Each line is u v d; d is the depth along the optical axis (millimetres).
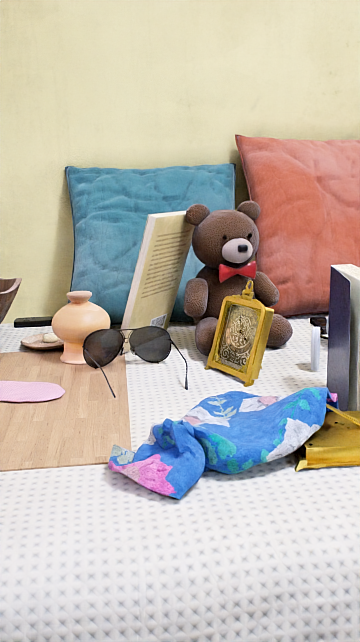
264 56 1298
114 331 970
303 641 521
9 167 1302
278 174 1237
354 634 525
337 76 1324
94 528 563
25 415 811
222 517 573
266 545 540
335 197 1242
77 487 636
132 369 979
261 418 700
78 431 759
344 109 1343
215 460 636
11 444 730
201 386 899
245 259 1015
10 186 1312
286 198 1220
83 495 621
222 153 1341
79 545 542
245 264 1052
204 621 510
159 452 666
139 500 609
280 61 1304
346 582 525
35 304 1383
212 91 1305
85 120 1294
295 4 1278
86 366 992
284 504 592
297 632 521
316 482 631
